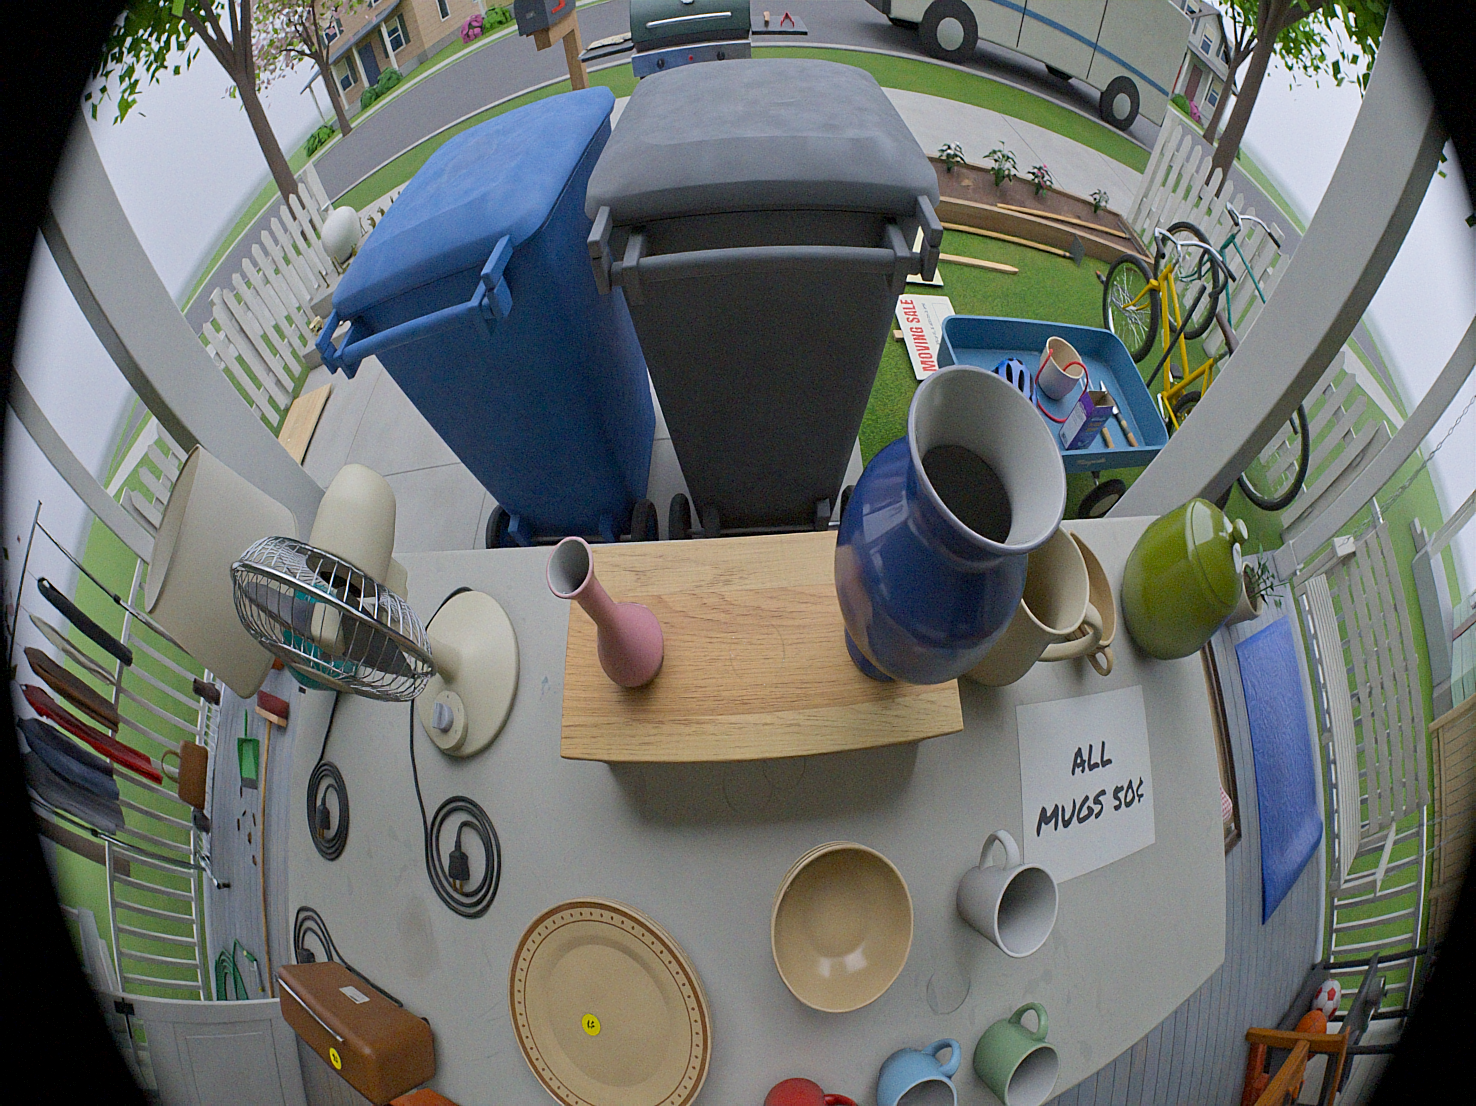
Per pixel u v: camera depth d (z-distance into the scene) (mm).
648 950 396
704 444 1056
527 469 1088
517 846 467
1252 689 1092
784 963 354
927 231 533
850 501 310
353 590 366
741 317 758
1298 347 275
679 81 704
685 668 444
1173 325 1951
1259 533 1400
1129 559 548
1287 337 295
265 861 855
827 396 935
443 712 483
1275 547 1358
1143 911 378
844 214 596
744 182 545
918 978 400
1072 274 2127
